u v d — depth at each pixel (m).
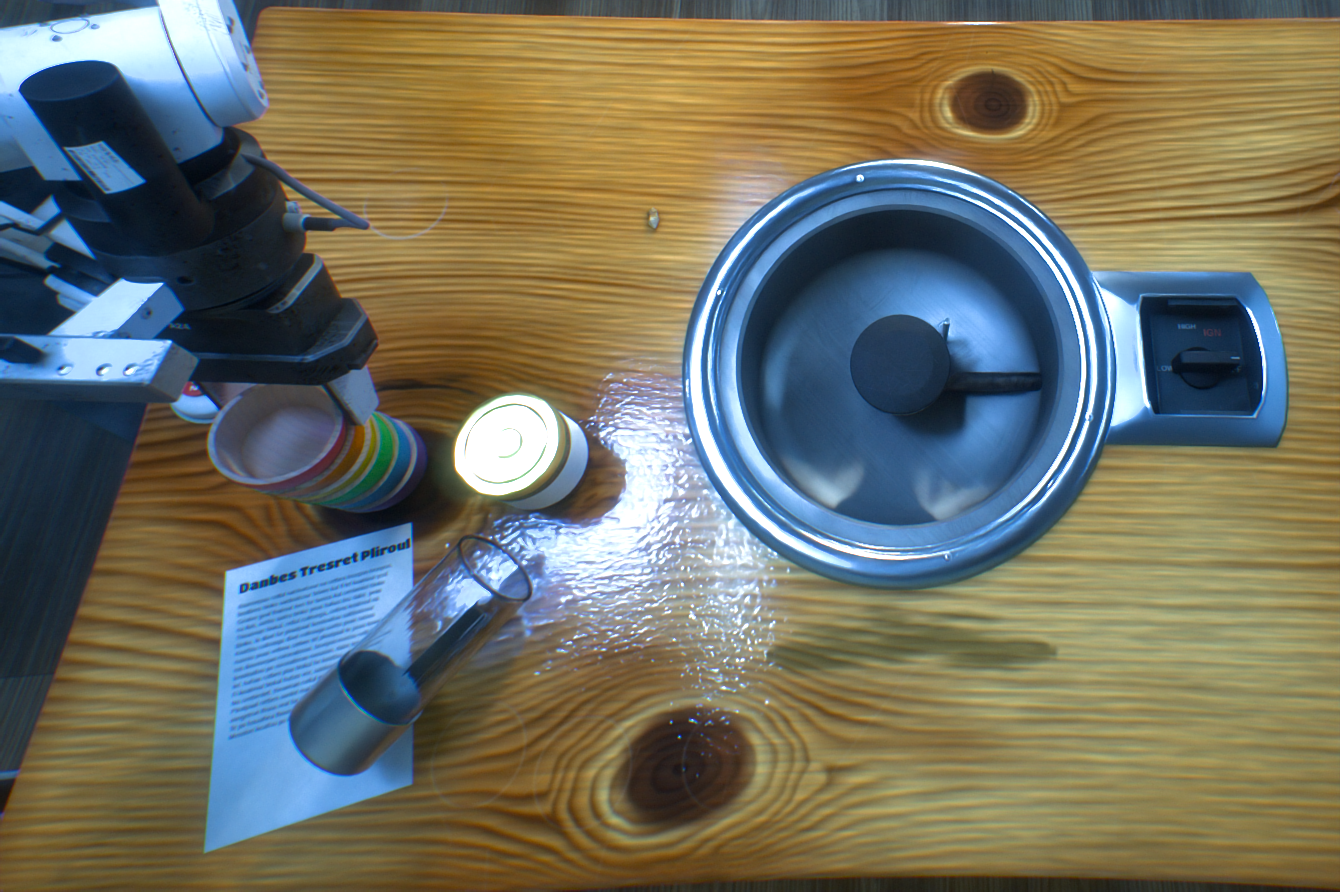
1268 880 0.787
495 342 0.922
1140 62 1.036
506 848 0.788
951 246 1.037
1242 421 0.901
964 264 1.057
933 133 1.004
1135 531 0.869
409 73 1.019
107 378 0.562
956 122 1.009
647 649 0.833
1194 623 0.845
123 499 0.875
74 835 0.796
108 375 0.563
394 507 0.872
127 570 0.856
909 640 0.836
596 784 0.801
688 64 1.029
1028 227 0.963
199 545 0.862
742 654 0.832
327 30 1.035
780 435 1.001
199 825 0.796
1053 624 0.842
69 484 1.585
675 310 0.934
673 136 0.999
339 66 1.021
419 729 0.815
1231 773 0.809
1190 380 0.955
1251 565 0.862
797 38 1.041
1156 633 0.841
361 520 0.868
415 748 0.810
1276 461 0.892
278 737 0.814
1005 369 1.038
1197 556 0.863
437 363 0.915
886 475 0.999
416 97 1.010
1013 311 1.042
